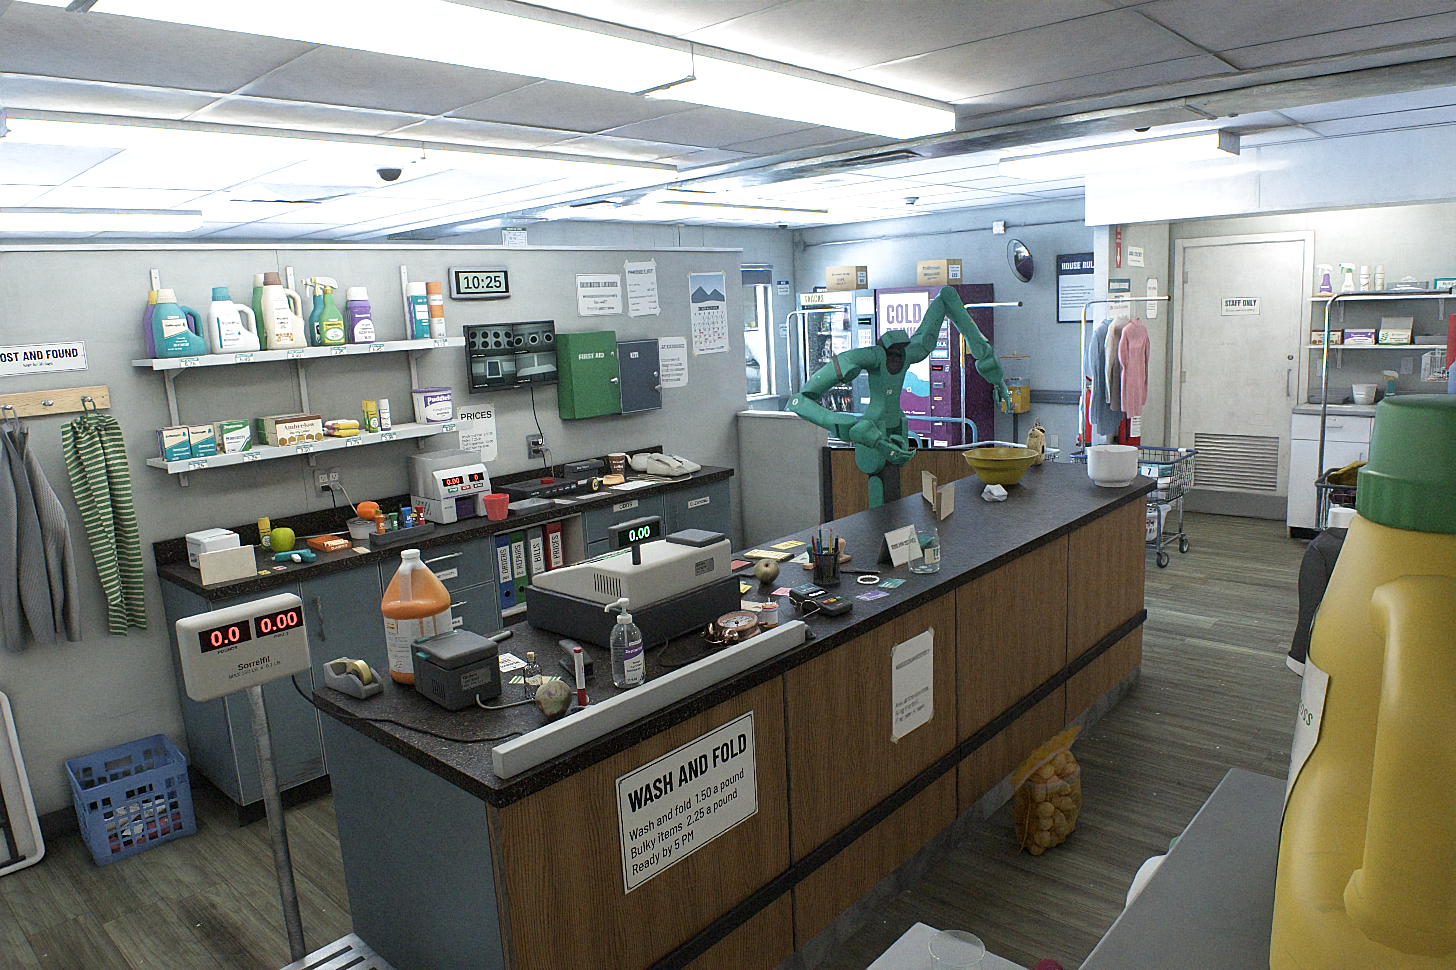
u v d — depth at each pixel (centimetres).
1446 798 30.6
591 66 209.2
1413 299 618.5
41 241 536.5
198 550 337.9
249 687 186.4
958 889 282.5
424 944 199.9
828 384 415.7
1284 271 668.3
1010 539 320.8
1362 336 625.0
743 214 761.9
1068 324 847.3
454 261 432.6
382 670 227.8
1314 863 35.9
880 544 323.1
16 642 313.6
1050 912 268.9
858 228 977.7
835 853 250.7
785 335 1038.9
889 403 426.5
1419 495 36.2
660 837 203.0
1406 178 502.6
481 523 397.4
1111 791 333.0
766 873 232.0
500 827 172.3
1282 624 485.5
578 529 436.4
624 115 305.8
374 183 419.3
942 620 285.2
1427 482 36.0
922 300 845.3
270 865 311.3
